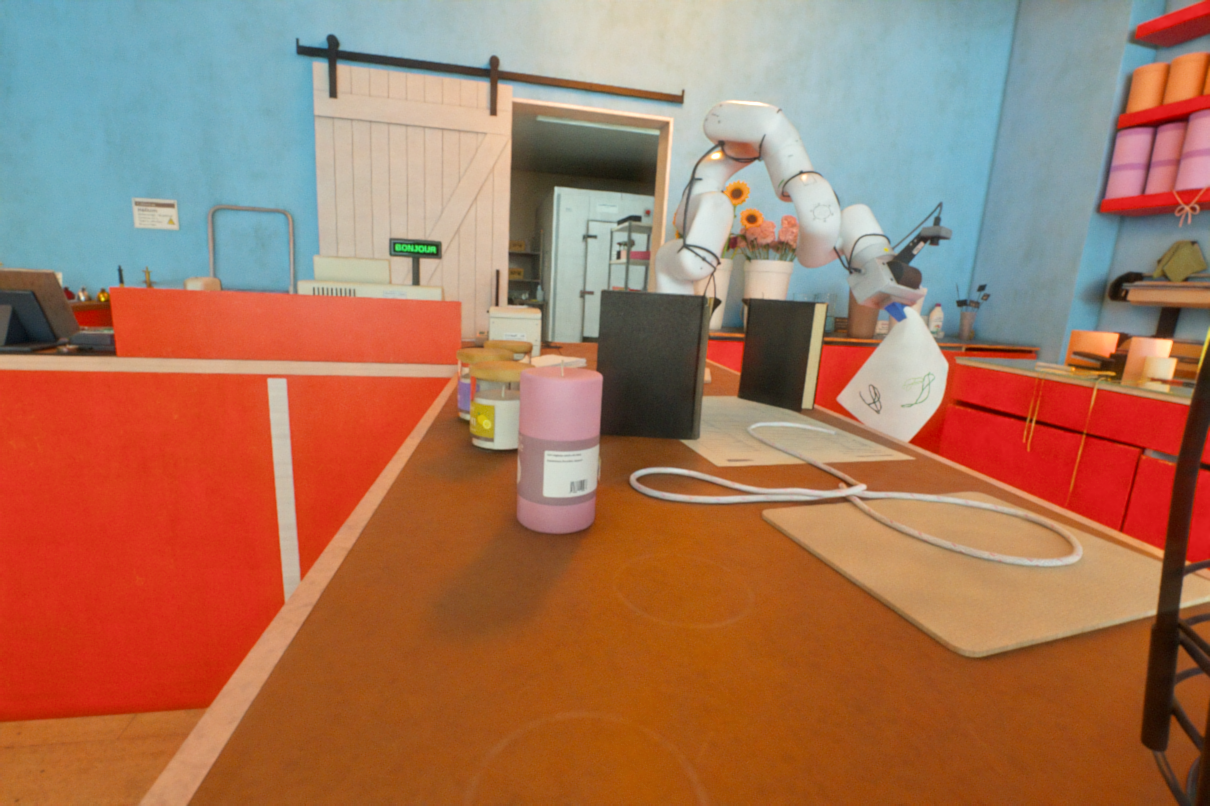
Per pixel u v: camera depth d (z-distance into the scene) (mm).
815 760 244
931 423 3416
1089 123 3163
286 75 2821
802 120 3450
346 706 259
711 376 1379
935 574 413
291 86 2837
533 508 453
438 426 766
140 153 2759
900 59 3496
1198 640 177
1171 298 2814
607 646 316
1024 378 1880
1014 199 3637
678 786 227
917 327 974
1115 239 3242
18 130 2625
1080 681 304
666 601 366
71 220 2757
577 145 7561
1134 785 235
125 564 1264
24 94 2599
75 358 1149
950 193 3784
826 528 487
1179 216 2933
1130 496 1568
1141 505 1529
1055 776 239
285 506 1311
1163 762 199
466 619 333
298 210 2973
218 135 2816
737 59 3284
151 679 1335
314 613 329
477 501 514
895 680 299
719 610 359
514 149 7985
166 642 1323
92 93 2659
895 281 963
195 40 2703
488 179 3085
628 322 735
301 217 2983
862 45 3424
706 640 326
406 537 434
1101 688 298
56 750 1221
